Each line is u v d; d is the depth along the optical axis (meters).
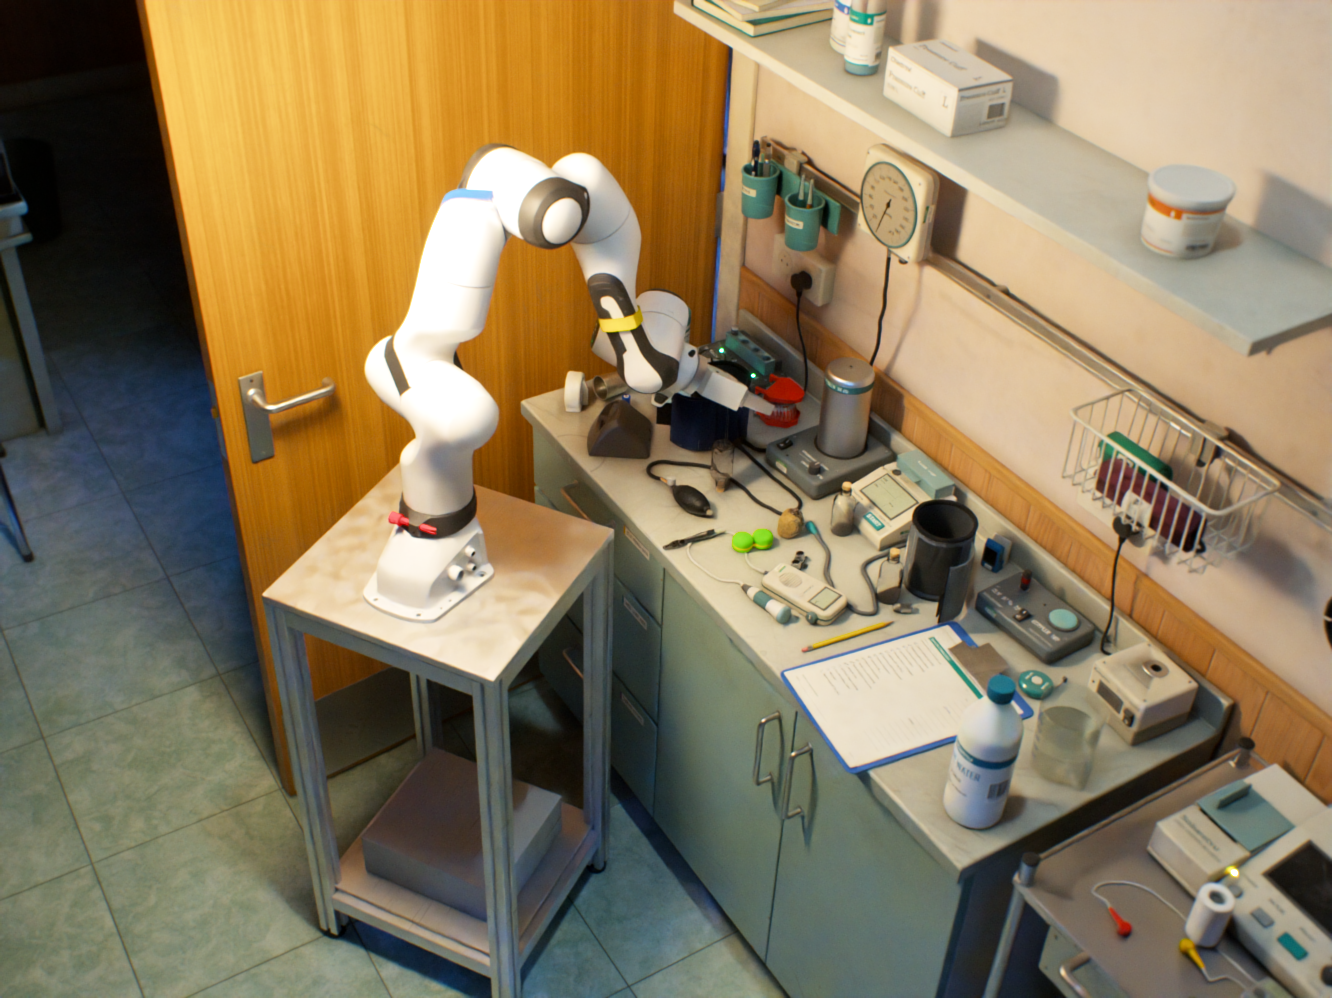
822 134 2.691
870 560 2.530
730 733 2.580
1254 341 1.721
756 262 3.013
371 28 2.369
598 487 2.695
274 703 3.014
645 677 2.830
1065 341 2.261
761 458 2.763
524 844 2.801
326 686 3.079
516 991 2.771
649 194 2.912
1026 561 2.512
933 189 2.361
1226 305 1.783
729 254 3.064
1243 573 2.143
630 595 2.774
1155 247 1.879
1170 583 2.277
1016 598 2.422
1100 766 2.184
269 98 2.326
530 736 3.355
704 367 2.560
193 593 3.699
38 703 3.390
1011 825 2.091
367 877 2.854
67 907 2.957
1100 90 2.099
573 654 3.127
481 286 2.142
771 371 2.941
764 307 3.022
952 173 2.075
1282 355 1.969
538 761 3.297
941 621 2.405
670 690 2.747
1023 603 2.412
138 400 4.354
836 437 2.680
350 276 2.589
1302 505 1.972
